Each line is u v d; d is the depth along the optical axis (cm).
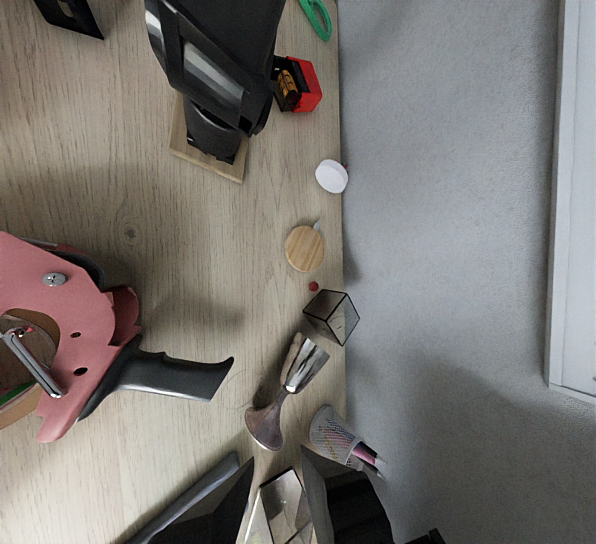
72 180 14.3
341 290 39.5
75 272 11.1
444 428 26.6
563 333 15.8
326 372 36.5
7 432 12.6
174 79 10.7
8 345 9.3
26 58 12.8
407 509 32.6
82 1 13.0
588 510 16.7
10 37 12.4
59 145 13.8
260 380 26.1
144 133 17.1
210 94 11.4
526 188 18.7
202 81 10.7
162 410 18.4
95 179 15.1
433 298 26.9
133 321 16.6
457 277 24.2
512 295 20.0
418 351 29.2
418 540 7.8
